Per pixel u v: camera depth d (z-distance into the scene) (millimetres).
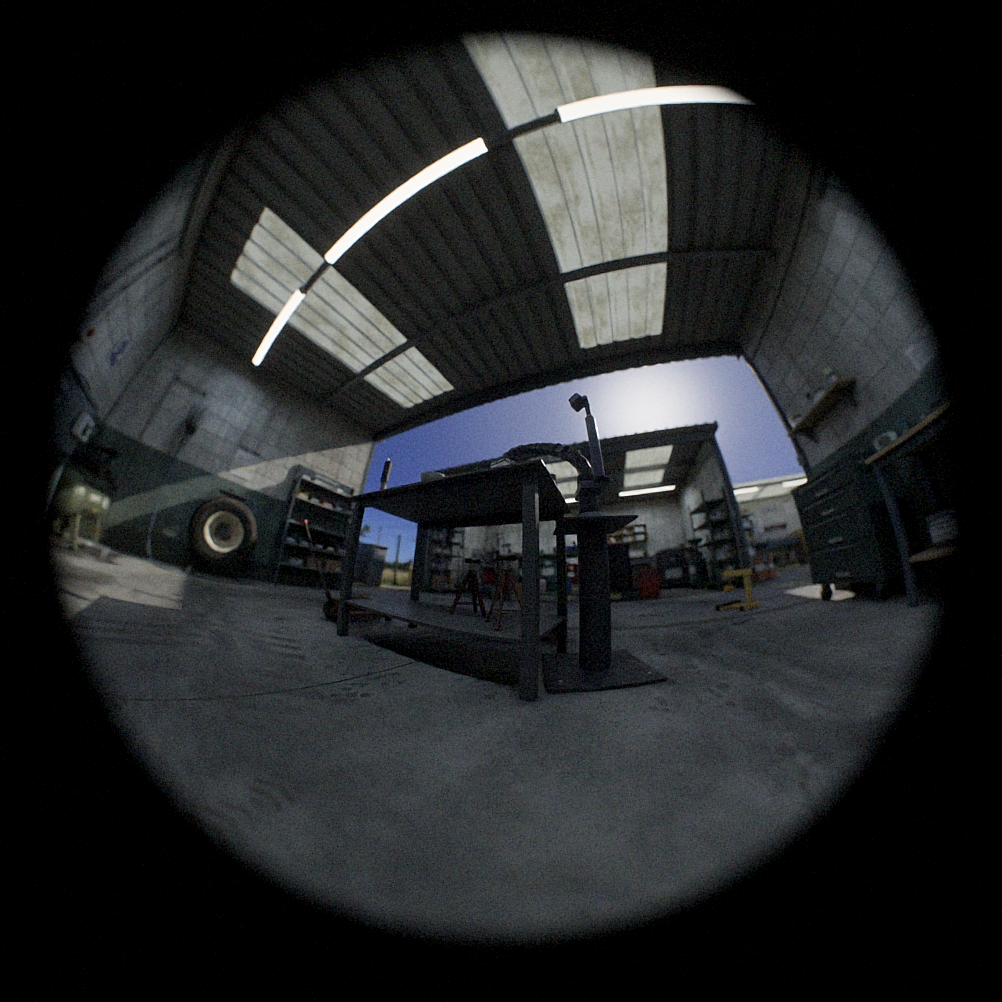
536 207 1096
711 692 446
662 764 246
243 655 469
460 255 1497
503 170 845
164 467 1148
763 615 1025
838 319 561
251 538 1802
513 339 2413
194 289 893
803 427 1162
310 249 1131
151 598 427
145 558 855
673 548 5124
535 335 2351
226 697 255
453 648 1149
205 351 1441
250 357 1993
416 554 1735
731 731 261
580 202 1024
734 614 1279
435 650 1080
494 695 636
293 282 1355
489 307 1894
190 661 283
